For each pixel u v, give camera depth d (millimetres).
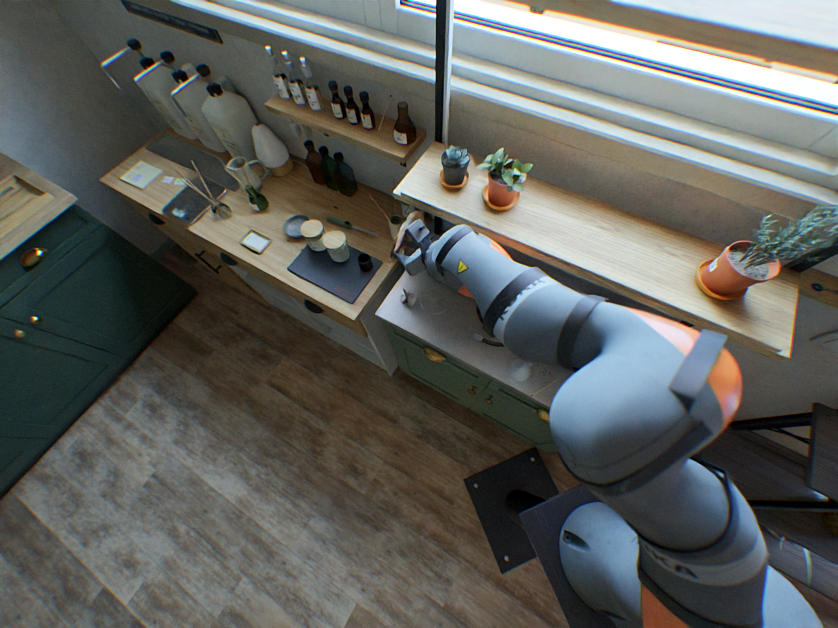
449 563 1508
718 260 608
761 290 641
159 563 1546
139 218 2073
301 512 1615
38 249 1327
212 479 1691
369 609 1448
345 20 835
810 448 896
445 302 1091
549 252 681
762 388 1095
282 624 1436
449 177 753
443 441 1730
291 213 1252
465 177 790
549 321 437
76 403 1741
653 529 352
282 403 1844
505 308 483
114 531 1608
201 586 1503
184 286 1985
